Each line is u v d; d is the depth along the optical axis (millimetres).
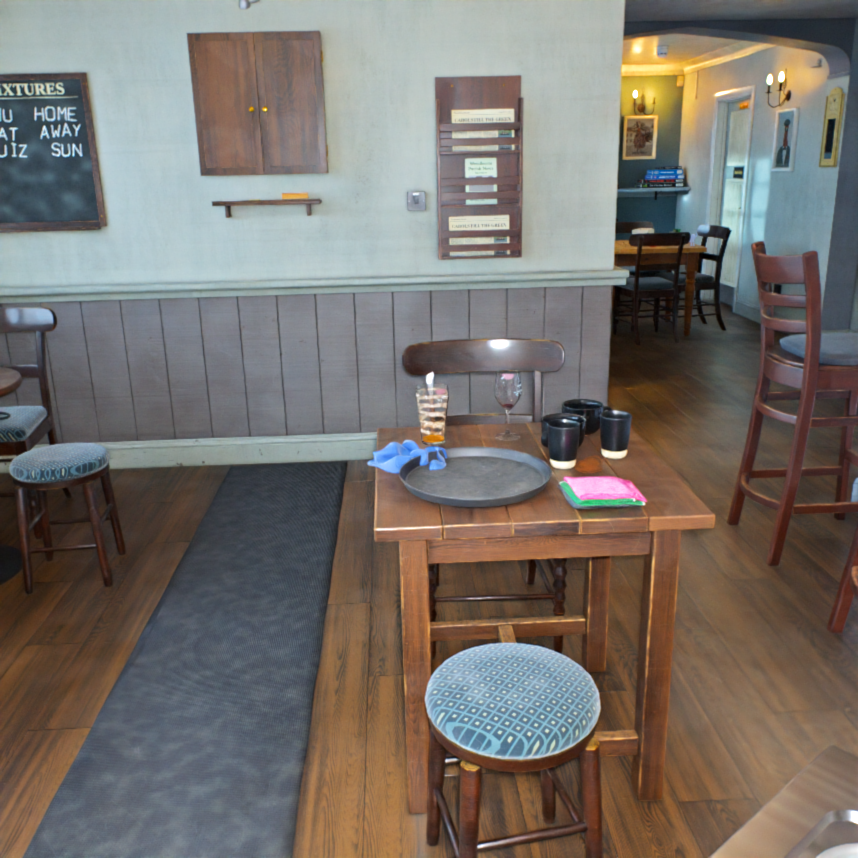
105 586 3114
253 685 2492
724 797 2012
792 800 816
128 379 4258
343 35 3835
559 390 4387
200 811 2004
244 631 2786
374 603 2952
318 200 3940
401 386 4338
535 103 3962
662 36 7455
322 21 3814
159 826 1961
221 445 4369
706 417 5011
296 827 1952
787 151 7223
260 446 4377
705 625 2761
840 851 765
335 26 3823
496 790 2053
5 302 4102
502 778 2092
